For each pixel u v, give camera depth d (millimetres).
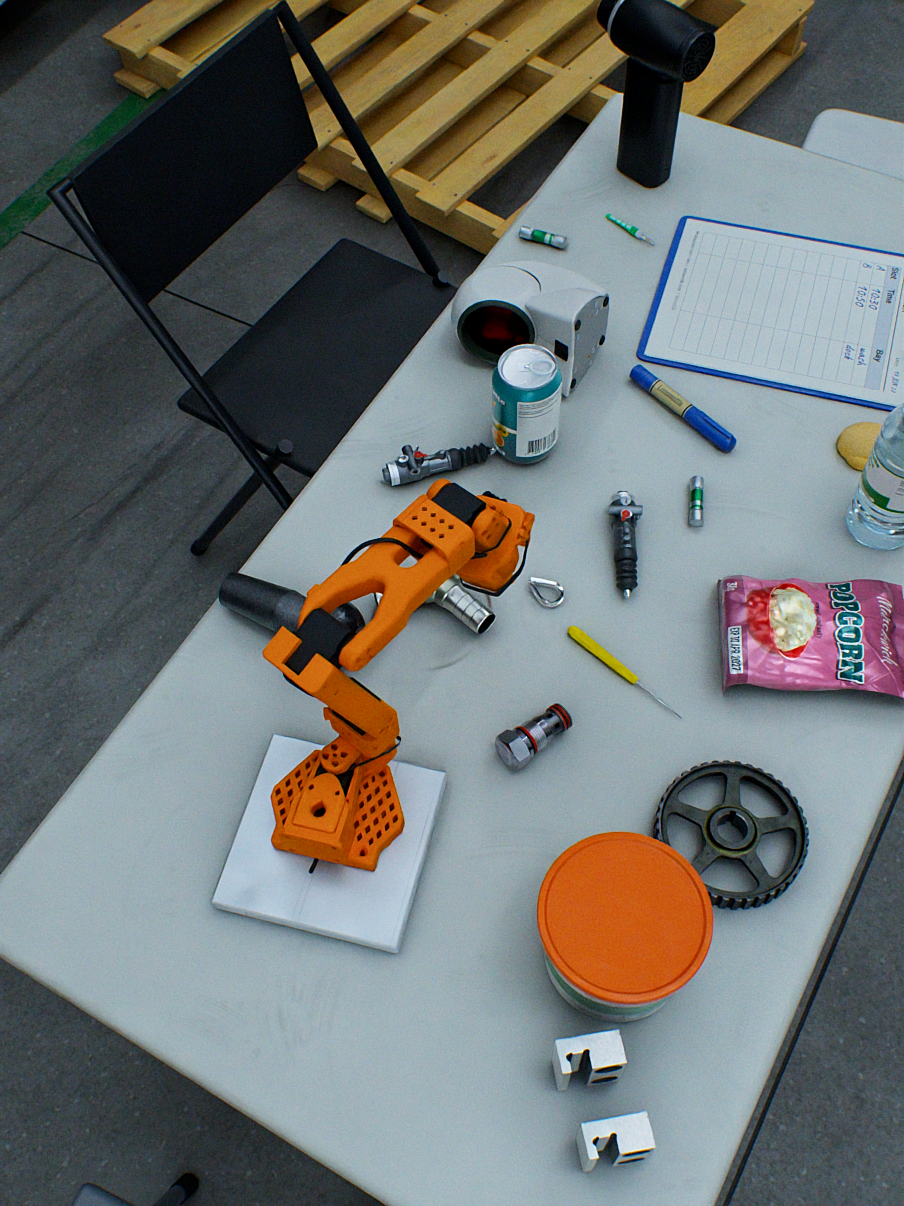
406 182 2402
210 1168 1565
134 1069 1633
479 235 2363
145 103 2732
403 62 2576
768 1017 925
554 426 1175
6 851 1805
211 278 2427
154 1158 1574
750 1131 1561
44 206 2562
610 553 1154
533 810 1021
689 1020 926
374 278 1780
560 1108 897
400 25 2750
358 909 966
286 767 1033
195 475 2165
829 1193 1520
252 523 2104
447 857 1002
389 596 829
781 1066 1605
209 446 2199
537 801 1025
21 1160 1579
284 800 999
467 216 2347
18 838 1815
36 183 2602
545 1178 872
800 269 1335
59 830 1029
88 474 2176
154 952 970
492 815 1020
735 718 1058
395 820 996
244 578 1114
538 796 1027
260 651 1113
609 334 1302
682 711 1063
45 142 2674
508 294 1223
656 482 1196
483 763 1045
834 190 1407
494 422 1181
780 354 1271
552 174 1444
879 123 2045
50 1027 1667
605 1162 876
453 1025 931
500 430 1177
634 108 1354
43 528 2117
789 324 1293
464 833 1012
